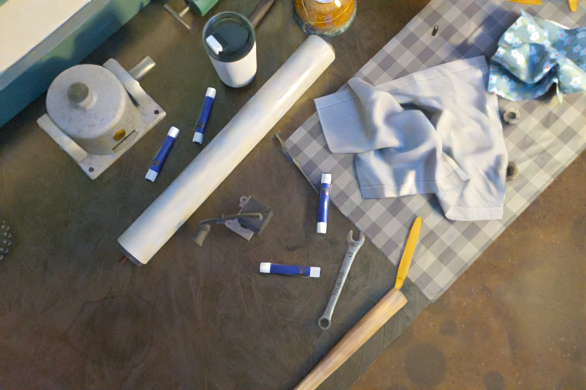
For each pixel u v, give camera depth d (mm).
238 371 1005
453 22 1131
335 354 987
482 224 1051
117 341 1018
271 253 1046
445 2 1140
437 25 1131
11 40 999
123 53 1127
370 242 1048
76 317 1027
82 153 1013
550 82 1053
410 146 1055
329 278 1036
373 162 1058
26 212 1066
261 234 1053
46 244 1054
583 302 1891
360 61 1120
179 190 1011
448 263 1037
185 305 1029
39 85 1089
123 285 1037
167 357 1012
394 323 1019
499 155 1058
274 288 1033
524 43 1107
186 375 1005
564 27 1125
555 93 1100
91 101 974
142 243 995
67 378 1007
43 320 1027
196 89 1111
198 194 1019
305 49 1064
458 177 1039
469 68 1108
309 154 1081
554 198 1960
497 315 1884
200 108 1104
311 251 1046
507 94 1095
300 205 1064
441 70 1109
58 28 1057
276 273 1039
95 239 1055
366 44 1127
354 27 1134
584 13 1131
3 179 1079
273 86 1049
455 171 1044
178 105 1105
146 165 1082
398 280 1030
